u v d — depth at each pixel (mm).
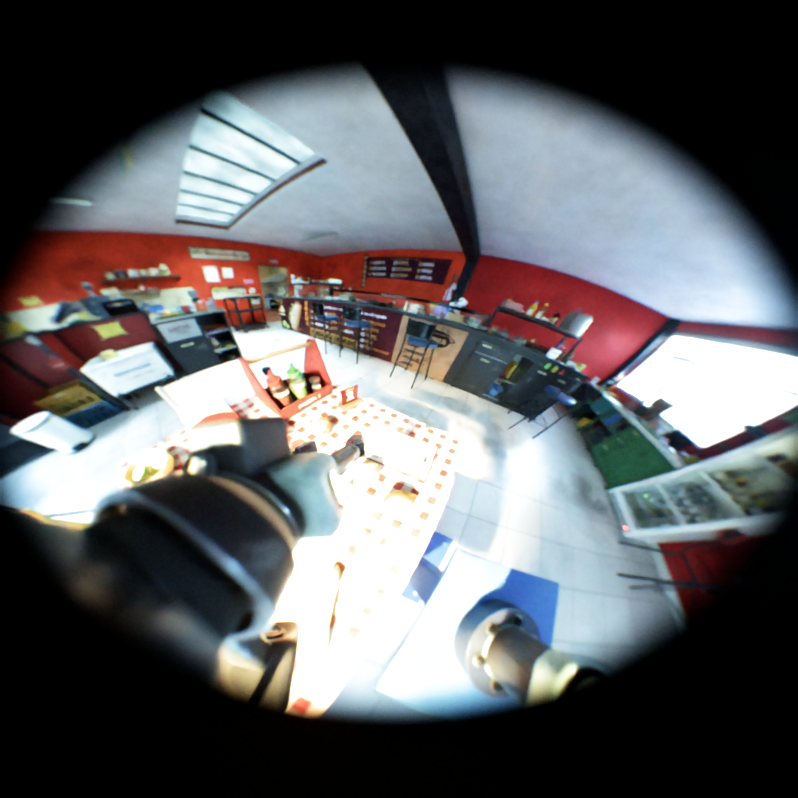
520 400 1738
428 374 2205
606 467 996
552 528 609
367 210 1087
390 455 407
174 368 1050
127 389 576
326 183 585
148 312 723
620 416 1287
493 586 129
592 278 1155
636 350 1292
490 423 1597
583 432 1620
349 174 492
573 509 720
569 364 1346
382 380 1970
